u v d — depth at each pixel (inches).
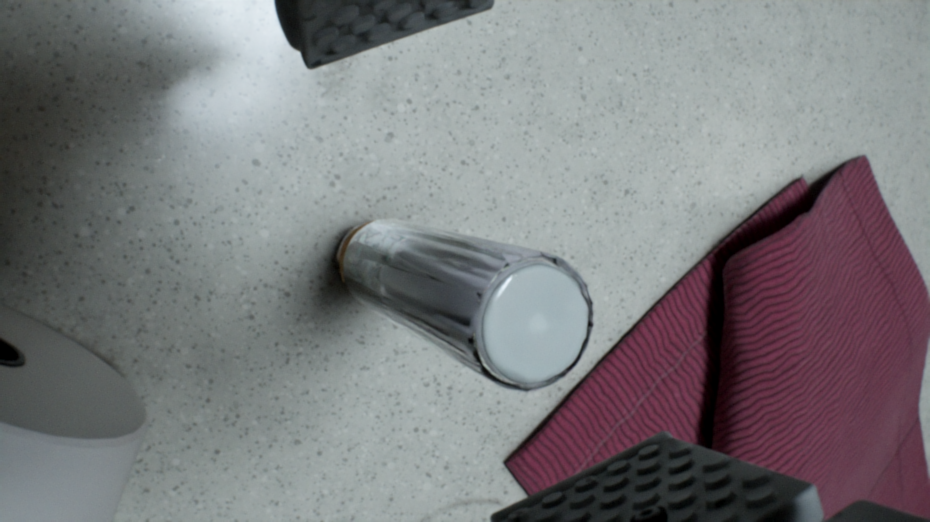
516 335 4.80
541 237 8.76
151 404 7.20
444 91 7.98
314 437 7.99
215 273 7.28
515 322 4.78
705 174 9.64
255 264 7.44
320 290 7.76
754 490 2.68
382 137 7.78
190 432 7.41
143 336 7.07
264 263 7.48
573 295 4.92
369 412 8.21
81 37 6.39
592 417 9.29
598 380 9.25
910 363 11.15
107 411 5.43
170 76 6.80
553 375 4.93
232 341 7.46
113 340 6.95
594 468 3.67
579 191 8.87
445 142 8.08
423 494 8.66
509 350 4.77
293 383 7.80
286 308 7.64
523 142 8.46
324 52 3.55
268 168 7.34
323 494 8.13
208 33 6.88
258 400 7.66
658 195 9.37
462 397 8.66
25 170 6.36
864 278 10.42
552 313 4.88
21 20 6.12
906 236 11.80
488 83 8.17
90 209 6.68
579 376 9.31
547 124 8.55
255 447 7.73
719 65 9.47
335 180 7.65
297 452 7.93
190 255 7.15
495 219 8.47
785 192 10.13
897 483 12.53
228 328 7.42
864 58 10.69
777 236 9.14
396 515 8.56
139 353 7.08
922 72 11.41
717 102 9.55
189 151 6.99
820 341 9.55
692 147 9.48
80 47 6.40
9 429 4.27
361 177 7.75
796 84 10.12
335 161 7.61
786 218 10.18
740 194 9.96
